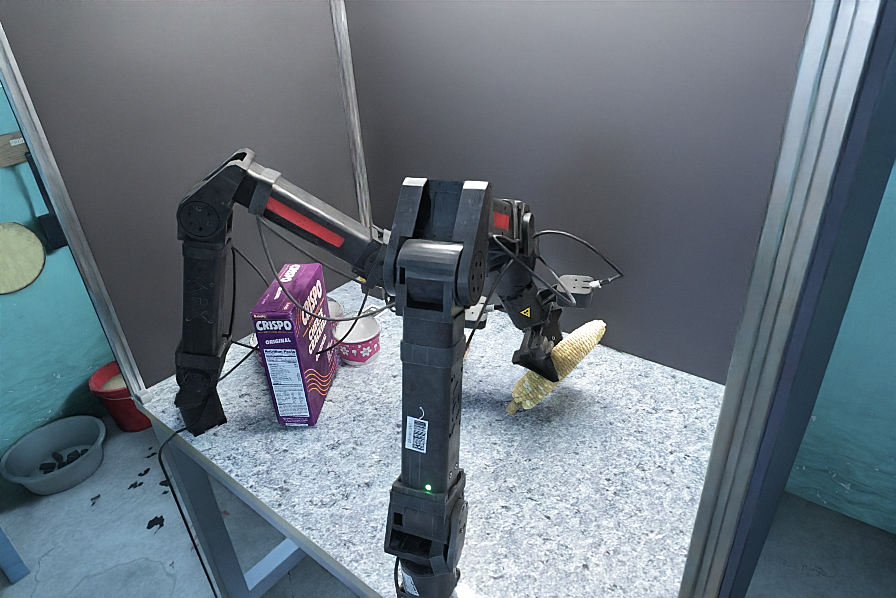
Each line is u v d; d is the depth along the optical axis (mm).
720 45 731
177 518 1746
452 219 550
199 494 1098
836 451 1548
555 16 851
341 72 1156
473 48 962
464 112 1028
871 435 1475
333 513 748
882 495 1523
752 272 237
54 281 1953
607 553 672
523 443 839
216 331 829
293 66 1073
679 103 791
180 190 967
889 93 225
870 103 190
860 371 1426
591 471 784
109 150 865
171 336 1025
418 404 561
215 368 849
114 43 833
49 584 1573
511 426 873
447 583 615
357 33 1112
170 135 930
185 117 941
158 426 1004
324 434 883
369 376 1008
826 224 212
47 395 2028
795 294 229
